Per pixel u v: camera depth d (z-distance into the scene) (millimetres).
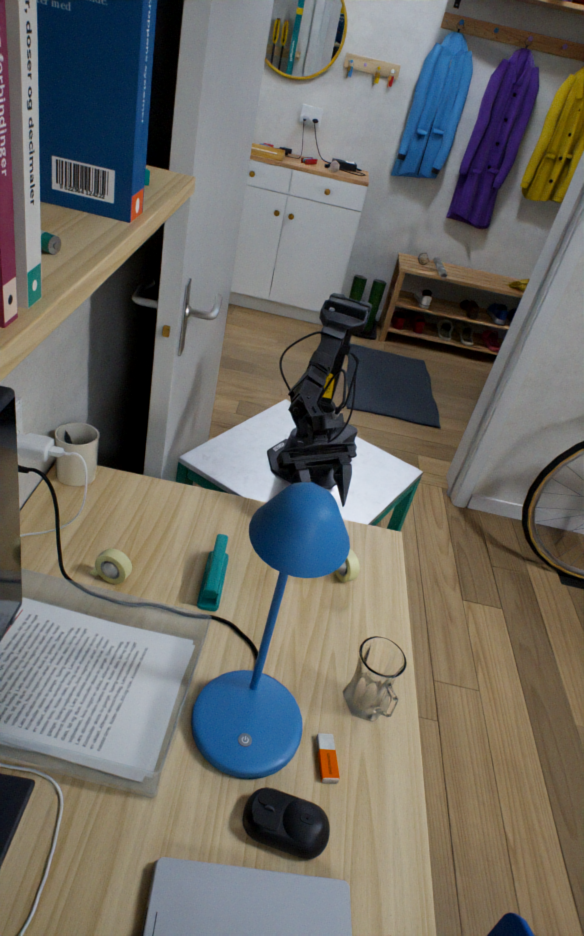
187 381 1560
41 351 1088
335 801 826
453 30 3413
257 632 1018
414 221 3953
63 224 585
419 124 3604
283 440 1746
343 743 893
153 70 1369
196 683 924
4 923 662
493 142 3614
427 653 2032
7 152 363
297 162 3609
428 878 773
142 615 1002
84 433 1232
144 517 1183
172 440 1497
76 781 785
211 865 723
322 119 3709
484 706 1913
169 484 1275
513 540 2601
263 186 3604
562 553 2595
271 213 3676
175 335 1244
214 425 2864
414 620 2135
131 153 592
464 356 4082
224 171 1497
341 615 1081
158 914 676
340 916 707
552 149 3603
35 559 1054
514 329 2437
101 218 620
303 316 4044
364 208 3941
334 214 3645
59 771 791
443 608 2207
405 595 1150
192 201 1133
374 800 837
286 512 625
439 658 2026
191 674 934
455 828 1600
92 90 568
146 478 1276
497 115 3522
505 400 2435
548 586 2412
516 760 1788
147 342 1844
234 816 787
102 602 1008
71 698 861
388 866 775
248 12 1376
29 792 754
